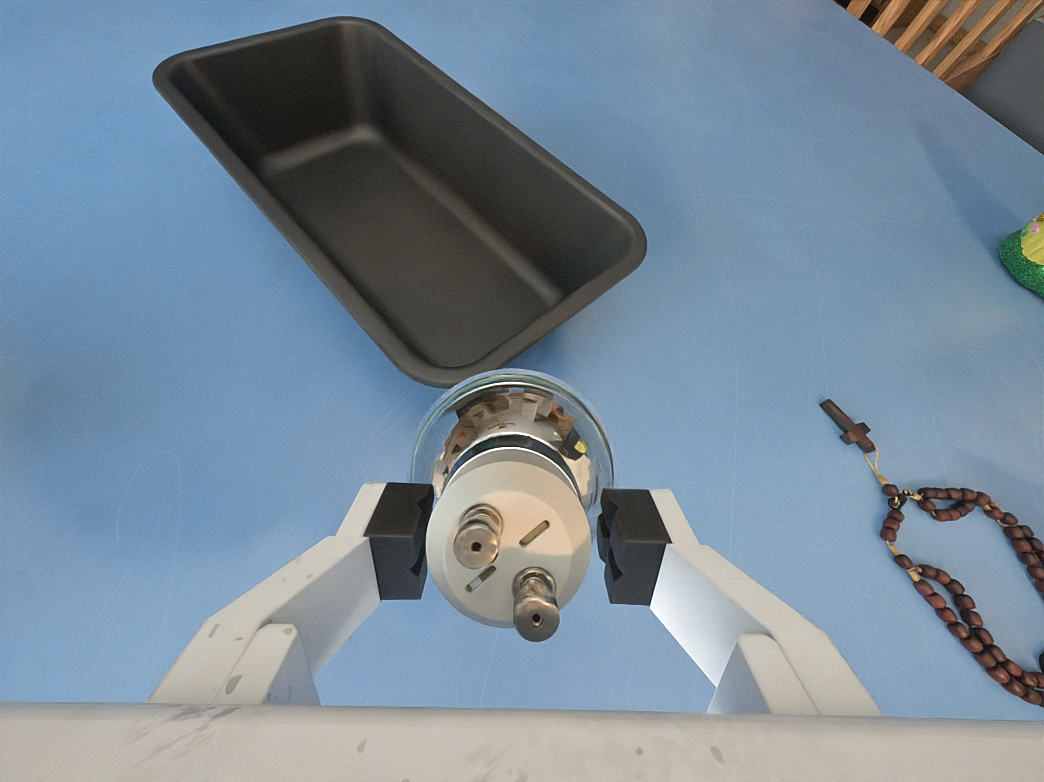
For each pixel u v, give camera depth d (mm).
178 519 191
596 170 350
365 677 170
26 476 193
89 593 174
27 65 336
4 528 182
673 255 310
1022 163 430
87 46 357
